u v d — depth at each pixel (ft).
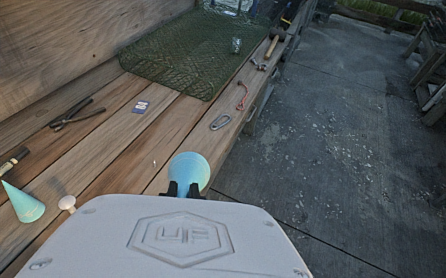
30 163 2.259
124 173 2.304
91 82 3.184
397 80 10.360
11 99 2.558
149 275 0.224
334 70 10.279
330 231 5.244
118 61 3.600
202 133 2.788
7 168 2.155
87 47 3.180
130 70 3.465
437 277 4.855
